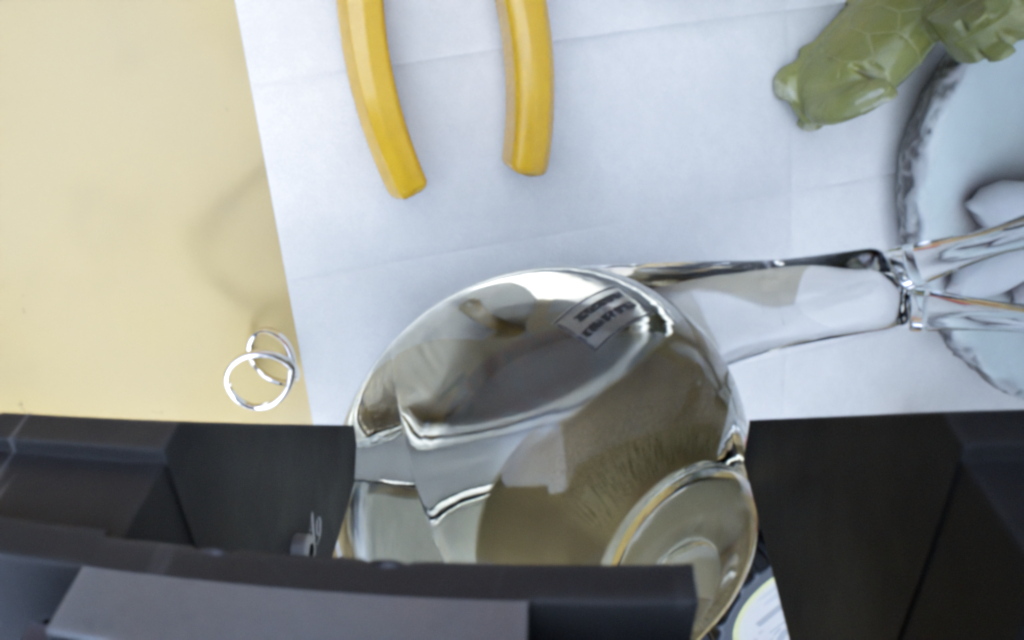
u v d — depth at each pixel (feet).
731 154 0.716
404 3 0.686
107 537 0.256
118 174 0.734
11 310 0.773
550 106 0.652
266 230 0.747
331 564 0.231
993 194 0.636
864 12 0.632
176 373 0.788
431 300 0.760
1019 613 0.188
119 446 0.307
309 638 0.208
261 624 0.215
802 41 0.684
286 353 0.730
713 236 0.739
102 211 0.744
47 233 0.751
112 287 0.765
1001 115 0.642
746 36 0.685
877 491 0.281
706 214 0.733
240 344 0.779
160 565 0.241
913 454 0.251
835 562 0.323
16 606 0.268
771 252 0.742
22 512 0.290
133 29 0.698
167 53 0.704
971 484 0.213
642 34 0.688
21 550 0.255
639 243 0.742
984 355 0.710
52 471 0.309
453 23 0.689
